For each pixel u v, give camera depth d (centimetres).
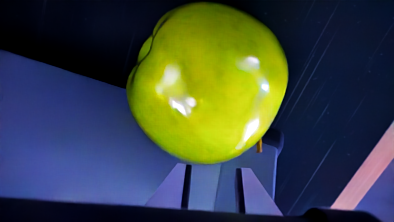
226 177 31.7
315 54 32.7
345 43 32.0
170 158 31.7
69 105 32.3
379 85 33.5
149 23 32.9
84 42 34.4
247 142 28.0
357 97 34.2
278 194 40.4
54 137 30.4
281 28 32.0
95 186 28.9
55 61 35.6
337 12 30.9
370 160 37.7
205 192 30.7
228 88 26.3
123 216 6.3
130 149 31.3
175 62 26.5
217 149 27.7
